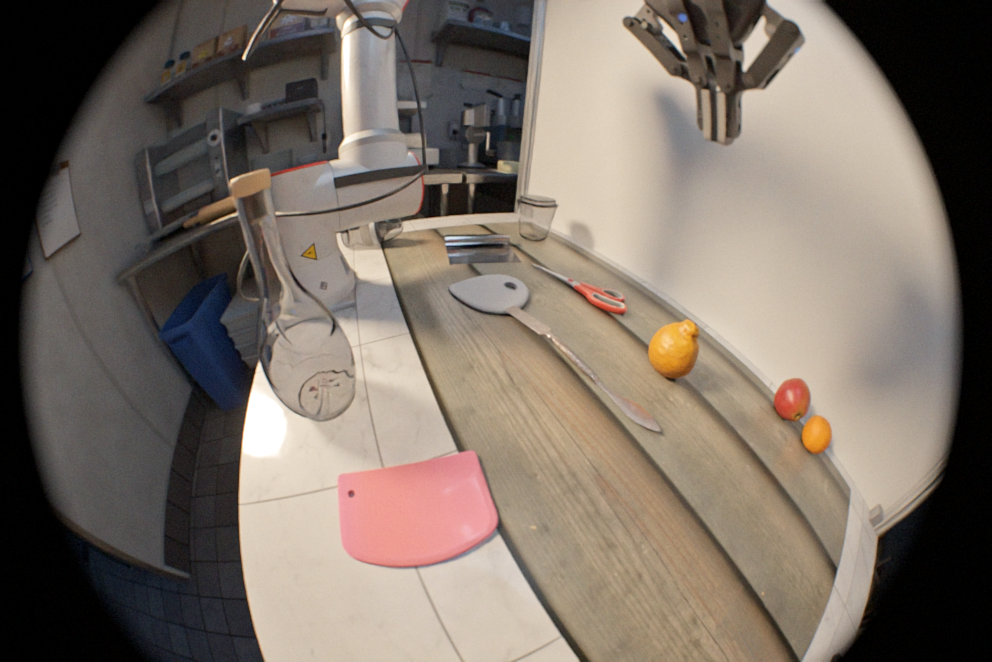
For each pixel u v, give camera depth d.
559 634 0.101
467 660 0.086
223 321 0.809
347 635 0.085
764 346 0.310
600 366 0.313
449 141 1.392
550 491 0.193
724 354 0.350
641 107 0.375
